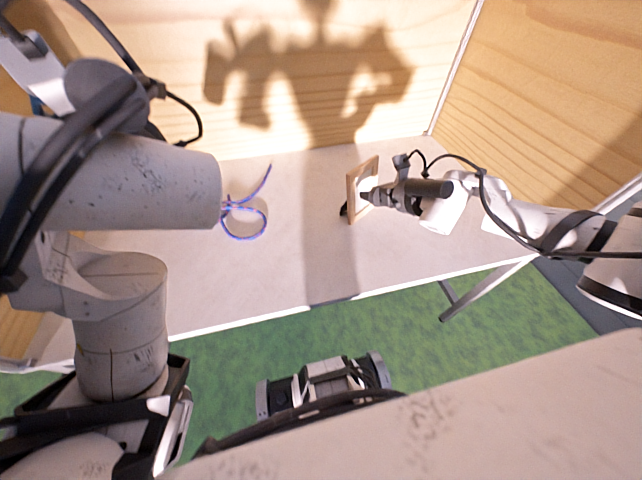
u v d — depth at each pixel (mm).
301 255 725
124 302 173
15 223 102
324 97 935
